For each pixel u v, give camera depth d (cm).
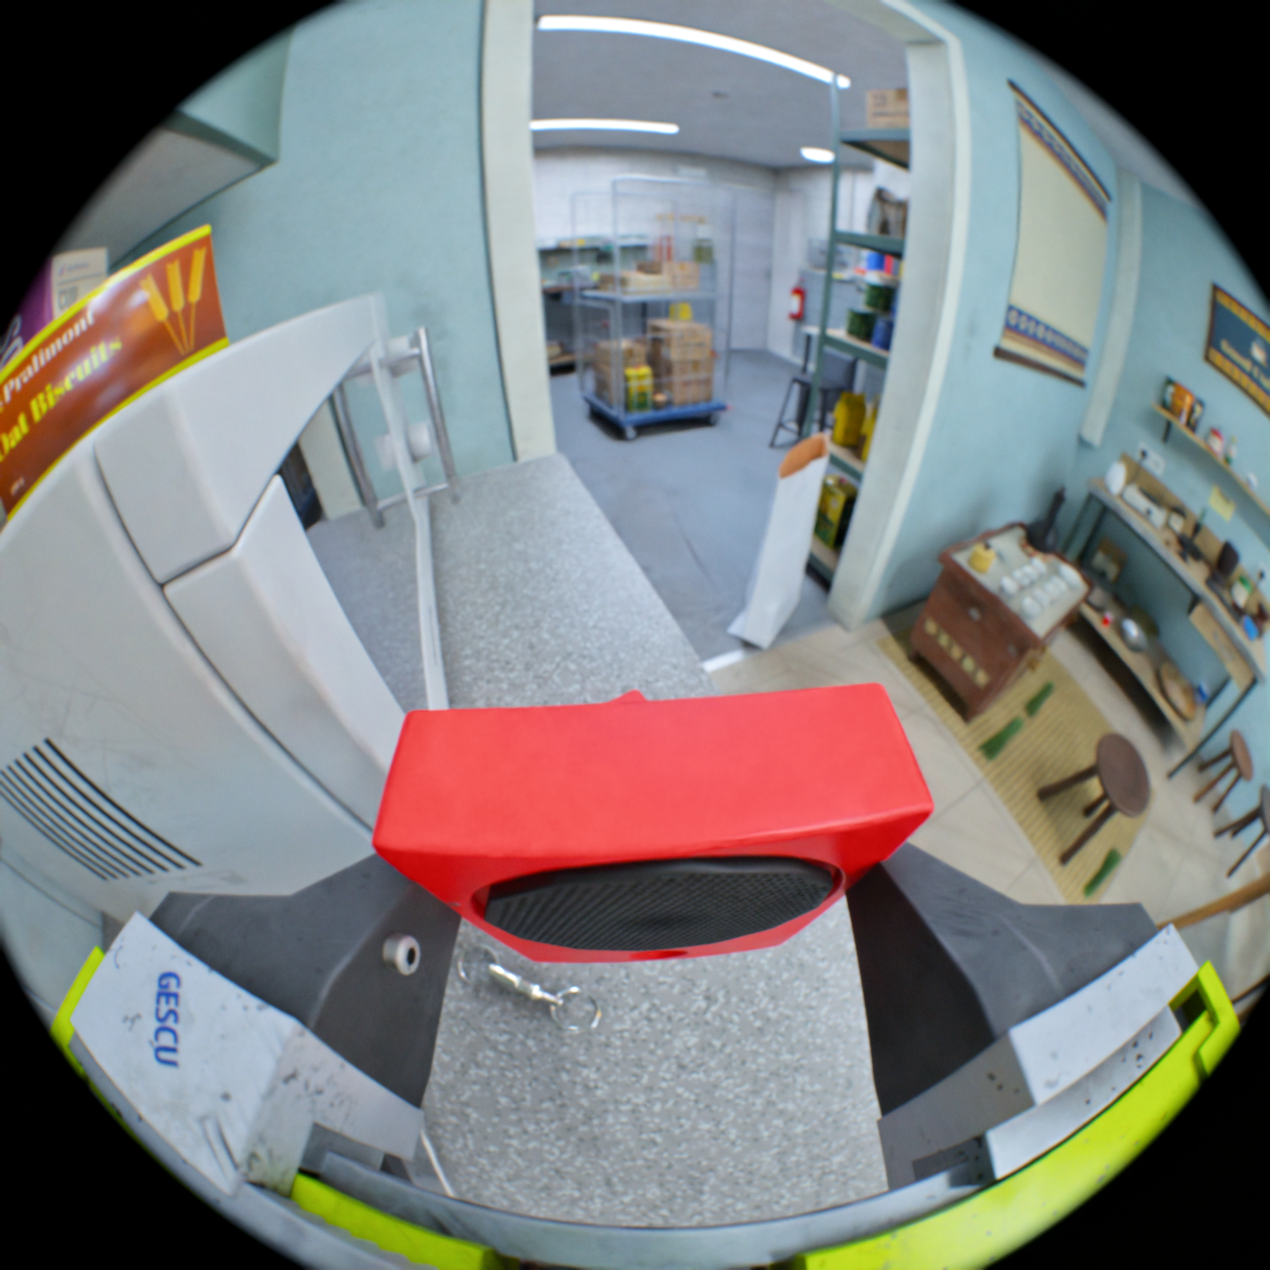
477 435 69.8
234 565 7.6
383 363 28.8
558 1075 16.1
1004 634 108.4
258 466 8.8
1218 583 79.9
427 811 5.4
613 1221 9.3
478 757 6.0
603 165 273.9
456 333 56.4
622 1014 18.7
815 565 175.0
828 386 228.3
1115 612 143.4
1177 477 97.8
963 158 44.2
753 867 5.6
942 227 62.6
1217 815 78.8
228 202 21.6
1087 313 88.6
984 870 98.8
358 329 21.9
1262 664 51.2
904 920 5.3
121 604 6.2
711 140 234.2
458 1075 15.5
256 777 11.9
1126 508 109.4
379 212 37.1
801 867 6.0
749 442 276.0
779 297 426.9
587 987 19.7
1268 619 52.4
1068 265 71.0
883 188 78.8
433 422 34.3
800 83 97.9
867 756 5.8
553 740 6.2
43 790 5.9
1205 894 58.9
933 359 88.7
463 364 60.4
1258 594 61.4
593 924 7.4
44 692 5.1
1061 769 115.9
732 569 187.0
